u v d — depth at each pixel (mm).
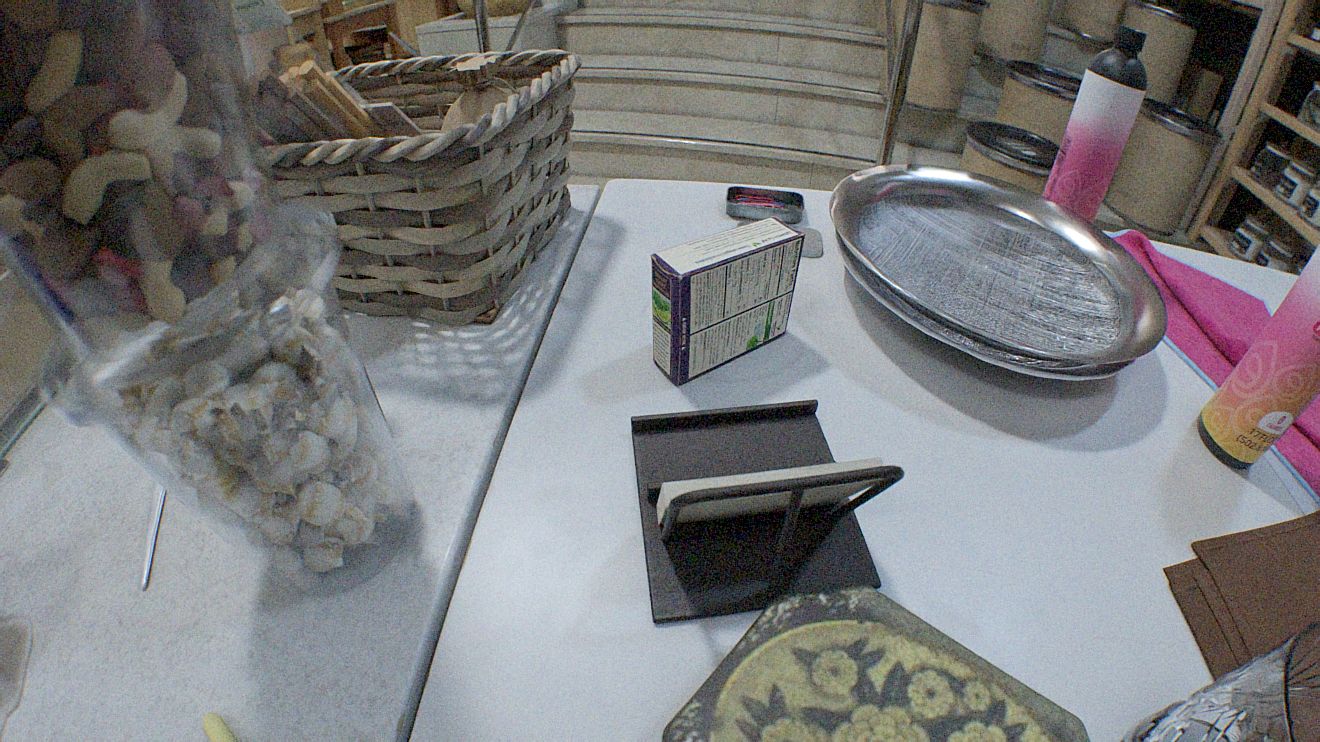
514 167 313
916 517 244
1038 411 293
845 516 241
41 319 289
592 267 397
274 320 174
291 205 291
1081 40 1875
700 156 1918
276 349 165
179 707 162
